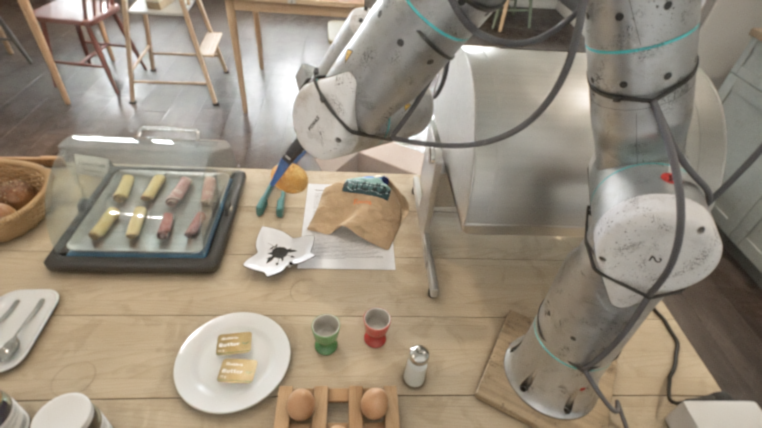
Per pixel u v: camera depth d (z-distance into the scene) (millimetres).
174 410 709
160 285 889
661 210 468
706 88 749
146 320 827
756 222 2052
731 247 2254
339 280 931
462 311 894
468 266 989
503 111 700
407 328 854
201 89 3169
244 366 750
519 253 1031
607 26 454
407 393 757
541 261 1017
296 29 4198
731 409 711
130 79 2857
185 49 3662
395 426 684
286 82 3354
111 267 882
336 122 541
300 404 658
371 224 1025
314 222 1046
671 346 869
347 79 521
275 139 2754
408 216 1101
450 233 1066
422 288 932
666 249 482
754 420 701
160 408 710
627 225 482
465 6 432
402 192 1172
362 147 597
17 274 886
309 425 684
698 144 720
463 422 727
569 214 739
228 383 740
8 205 975
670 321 915
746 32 2321
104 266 880
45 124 2688
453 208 1138
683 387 805
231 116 2922
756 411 712
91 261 878
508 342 830
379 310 811
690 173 503
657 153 528
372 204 1064
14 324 798
